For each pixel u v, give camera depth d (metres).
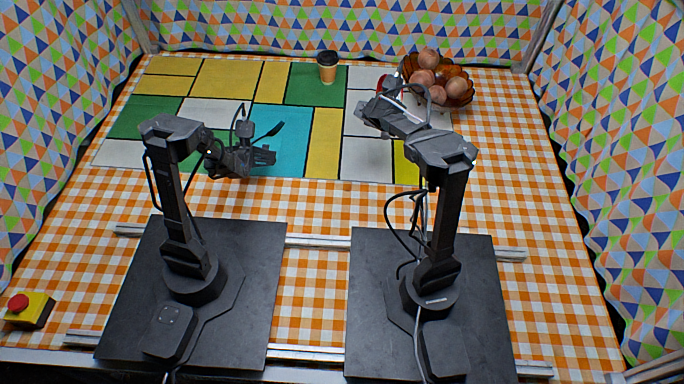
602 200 1.089
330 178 1.230
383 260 1.028
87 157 1.262
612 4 1.089
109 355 0.877
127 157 1.264
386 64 1.578
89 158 1.260
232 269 0.995
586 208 1.145
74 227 1.110
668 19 0.886
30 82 1.075
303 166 1.256
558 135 1.325
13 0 0.988
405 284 0.906
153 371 0.896
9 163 1.015
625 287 0.950
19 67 1.036
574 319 0.983
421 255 1.039
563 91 1.328
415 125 0.780
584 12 1.212
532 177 1.250
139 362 0.906
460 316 0.936
